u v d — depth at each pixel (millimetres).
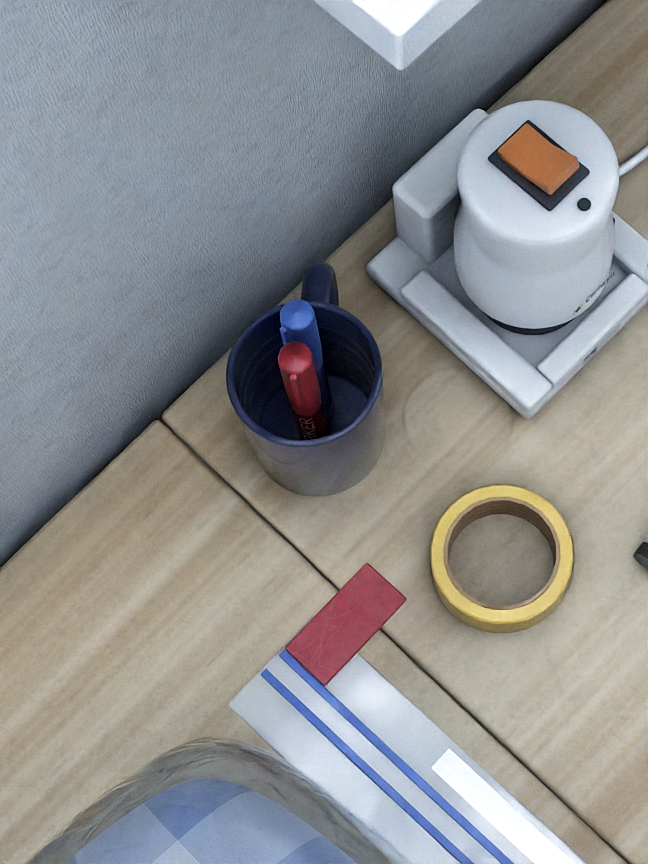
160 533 881
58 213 701
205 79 718
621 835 827
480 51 928
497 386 892
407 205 859
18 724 848
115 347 833
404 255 914
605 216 781
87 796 836
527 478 888
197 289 861
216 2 680
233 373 814
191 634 863
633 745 841
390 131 911
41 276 727
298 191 873
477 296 856
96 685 855
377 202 967
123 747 844
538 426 898
